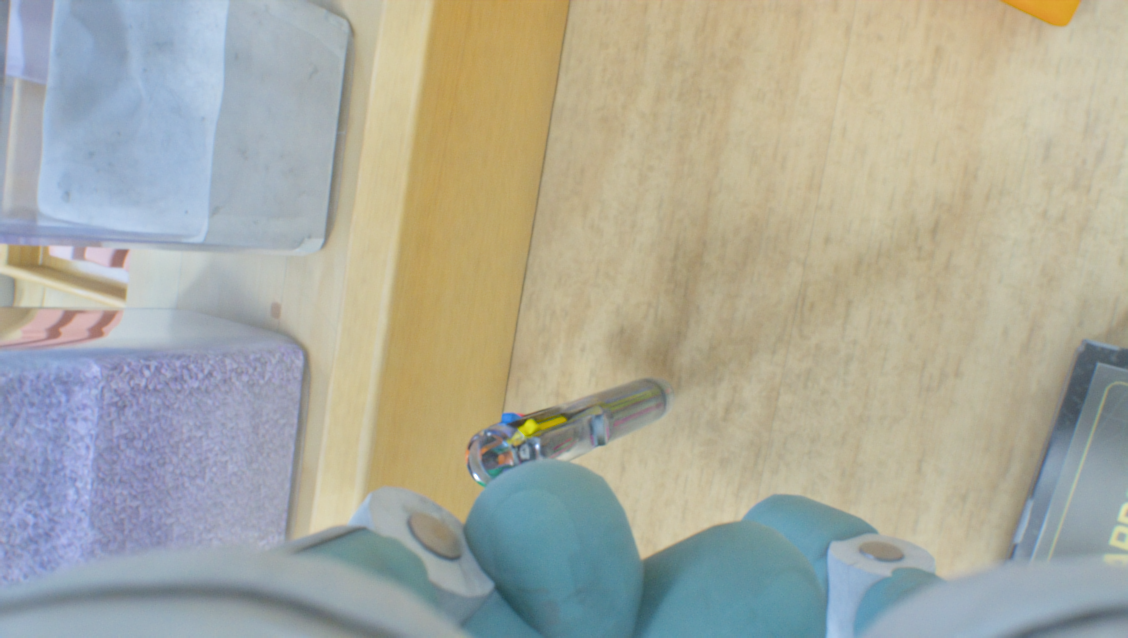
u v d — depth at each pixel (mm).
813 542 127
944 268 256
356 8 327
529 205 314
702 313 292
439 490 295
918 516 262
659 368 300
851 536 127
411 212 246
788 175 277
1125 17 233
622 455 308
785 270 279
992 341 251
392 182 242
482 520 90
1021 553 235
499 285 305
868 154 266
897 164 262
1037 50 243
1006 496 250
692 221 293
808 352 276
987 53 249
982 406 252
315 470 344
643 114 300
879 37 263
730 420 289
